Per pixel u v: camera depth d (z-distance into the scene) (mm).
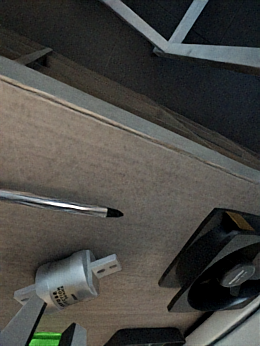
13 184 104
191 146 139
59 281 119
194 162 123
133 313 206
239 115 1242
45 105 88
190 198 138
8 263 131
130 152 110
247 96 1187
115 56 930
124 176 117
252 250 158
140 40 919
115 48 914
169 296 204
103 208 106
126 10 681
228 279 163
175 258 170
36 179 105
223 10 930
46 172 105
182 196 135
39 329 182
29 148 96
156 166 118
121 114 121
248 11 954
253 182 146
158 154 114
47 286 117
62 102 90
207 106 1163
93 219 128
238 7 936
